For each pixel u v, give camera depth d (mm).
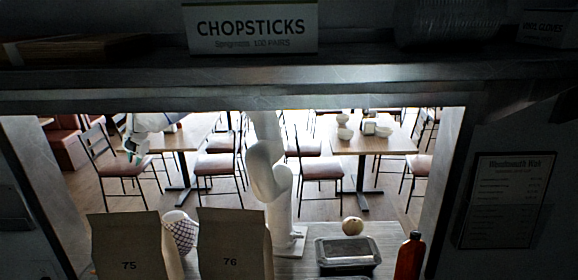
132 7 727
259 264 948
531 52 562
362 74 513
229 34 576
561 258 1096
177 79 518
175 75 515
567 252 1082
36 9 729
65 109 840
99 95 825
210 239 953
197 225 1172
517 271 1126
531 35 627
